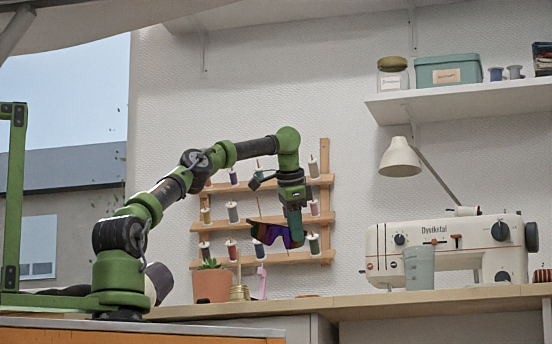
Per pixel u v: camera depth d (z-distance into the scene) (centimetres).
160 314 308.3
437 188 368.5
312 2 381.0
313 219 370.3
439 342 304.5
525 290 287.9
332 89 384.3
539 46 354.0
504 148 366.5
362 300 296.7
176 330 251.7
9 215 274.3
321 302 299.1
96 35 193.5
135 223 280.7
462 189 366.5
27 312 345.2
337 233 372.6
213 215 383.7
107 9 185.2
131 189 410.0
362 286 366.7
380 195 372.2
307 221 370.7
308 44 390.0
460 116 369.7
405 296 294.4
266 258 372.1
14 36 179.4
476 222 315.9
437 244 316.8
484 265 312.8
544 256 355.8
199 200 386.0
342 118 381.2
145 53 403.3
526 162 363.8
